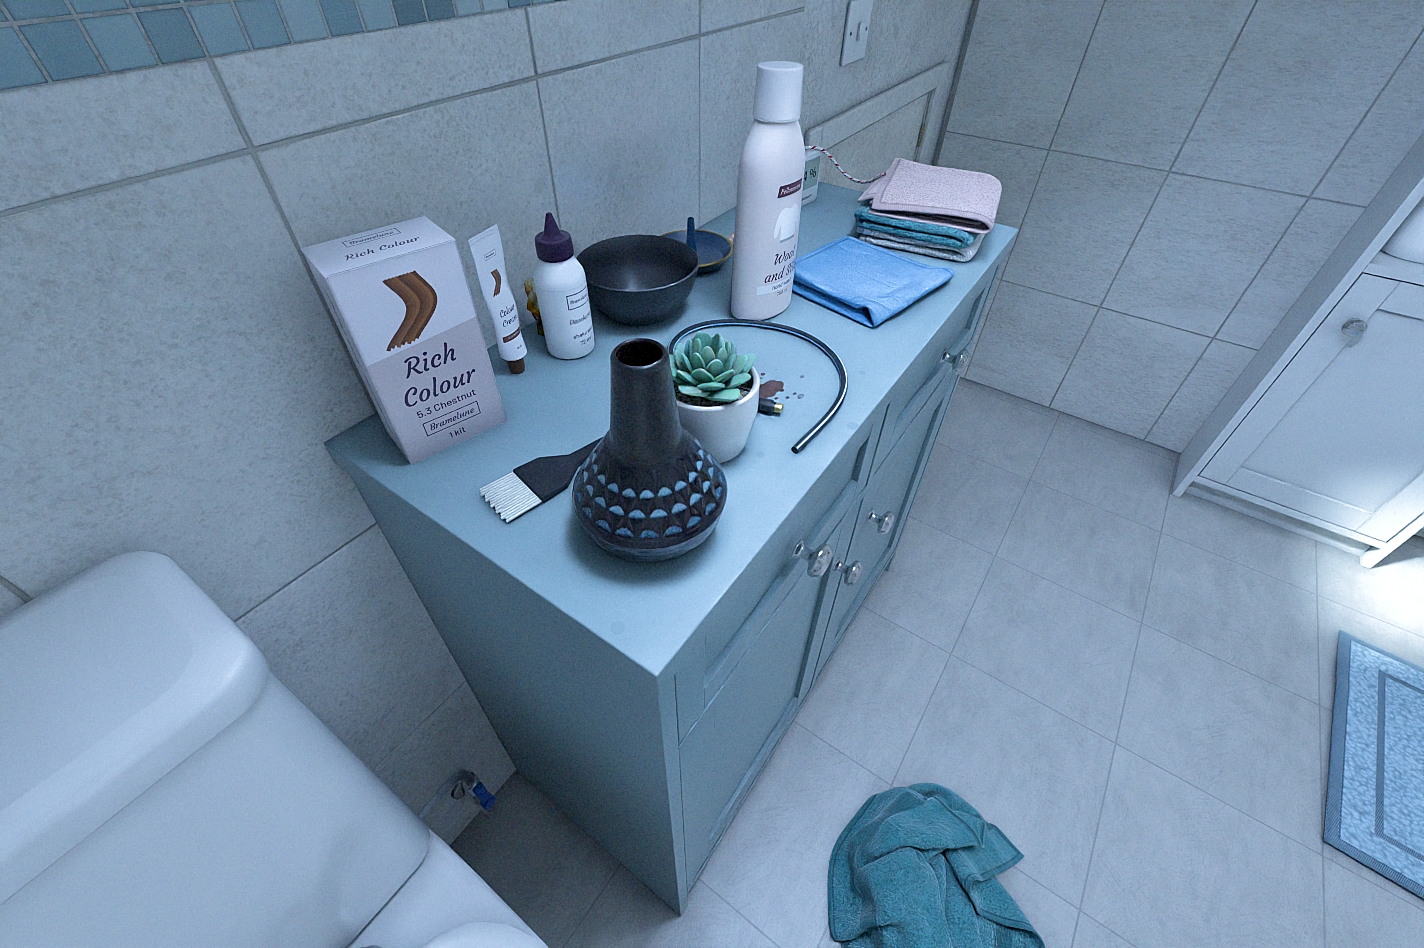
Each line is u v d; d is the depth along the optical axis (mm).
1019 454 1660
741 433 479
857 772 1068
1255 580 1364
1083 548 1428
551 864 966
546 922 913
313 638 598
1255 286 1370
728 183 864
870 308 646
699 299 700
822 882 950
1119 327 1576
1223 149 1273
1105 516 1500
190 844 376
